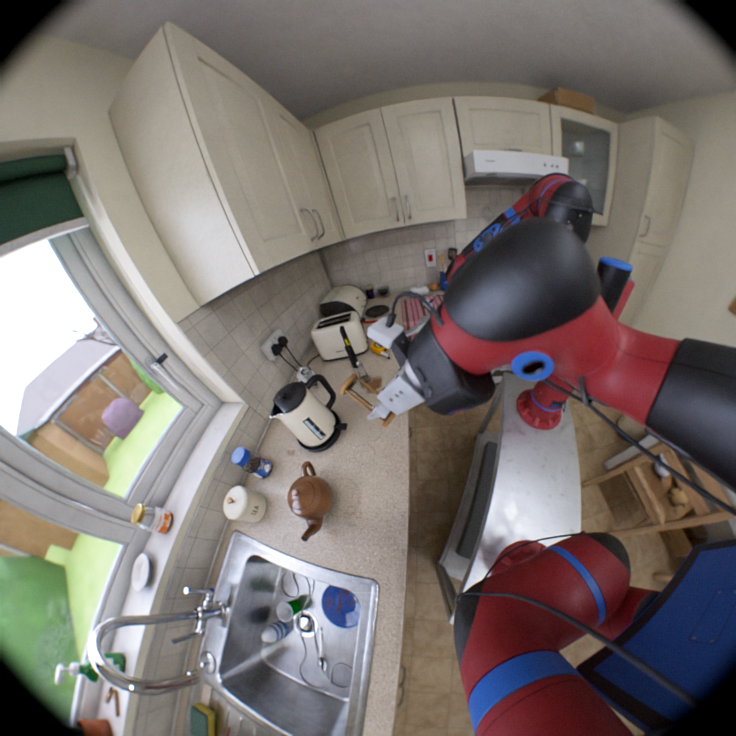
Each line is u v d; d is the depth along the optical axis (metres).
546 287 0.068
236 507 0.343
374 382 0.743
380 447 0.523
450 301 0.126
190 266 0.338
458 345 0.131
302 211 0.534
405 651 0.310
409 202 0.807
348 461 0.508
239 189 0.263
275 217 0.401
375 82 0.398
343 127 0.531
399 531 0.331
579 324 0.073
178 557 0.193
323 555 0.307
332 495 0.399
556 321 0.074
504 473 0.454
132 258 0.213
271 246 0.396
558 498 0.325
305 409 0.469
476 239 0.430
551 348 0.095
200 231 0.277
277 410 0.489
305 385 0.508
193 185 0.201
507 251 0.081
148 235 0.238
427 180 0.707
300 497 0.345
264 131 0.280
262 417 0.664
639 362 0.062
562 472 0.373
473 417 1.375
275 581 0.327
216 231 0.283
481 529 0.375
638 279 0.503
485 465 0.876
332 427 0.567
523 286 0.077
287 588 0.314
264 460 0.512
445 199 0.765
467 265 0.115
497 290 0.089
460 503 0.847
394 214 0.865
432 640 0.337
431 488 1.056
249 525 0.374
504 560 0.262
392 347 0.218
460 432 1.313
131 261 0.213
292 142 0.423
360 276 1.450
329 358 0.914
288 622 0.225
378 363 0.829
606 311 0.072
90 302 0.173
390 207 0.839
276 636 0.168
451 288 0.129
